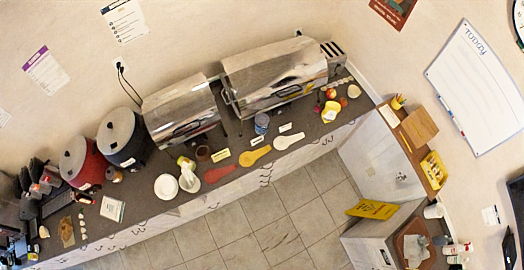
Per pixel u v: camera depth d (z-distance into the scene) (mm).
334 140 1725
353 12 1135
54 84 614
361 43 1224
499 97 421
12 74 355
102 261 1540
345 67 1508
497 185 510
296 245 1773
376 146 1529
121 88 958
